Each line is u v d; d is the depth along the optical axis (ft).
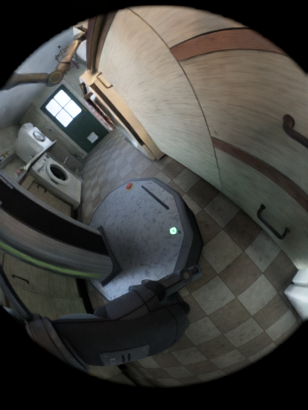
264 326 0.438
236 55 0.164
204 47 0.216
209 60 0.290
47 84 0.750
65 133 6.979
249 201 1.082
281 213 0.652
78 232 1.200
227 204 1.835
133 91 1.216
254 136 0.513
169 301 0.312
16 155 3.144
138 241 1.321
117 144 5.836
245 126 0.520
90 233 1.402
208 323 0.972
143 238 1.310
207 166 1.453
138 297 0.254
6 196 0.435
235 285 1.155
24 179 2.263
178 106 0.908
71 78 4.215
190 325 1.062
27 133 2.935
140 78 0.843
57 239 0.816
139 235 1.356
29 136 3.116
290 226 0.580
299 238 0.483
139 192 1.713
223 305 1.062
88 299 2.041
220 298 1.151
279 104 0.215
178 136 1.467
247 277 1.124
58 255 0.719
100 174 4.932
